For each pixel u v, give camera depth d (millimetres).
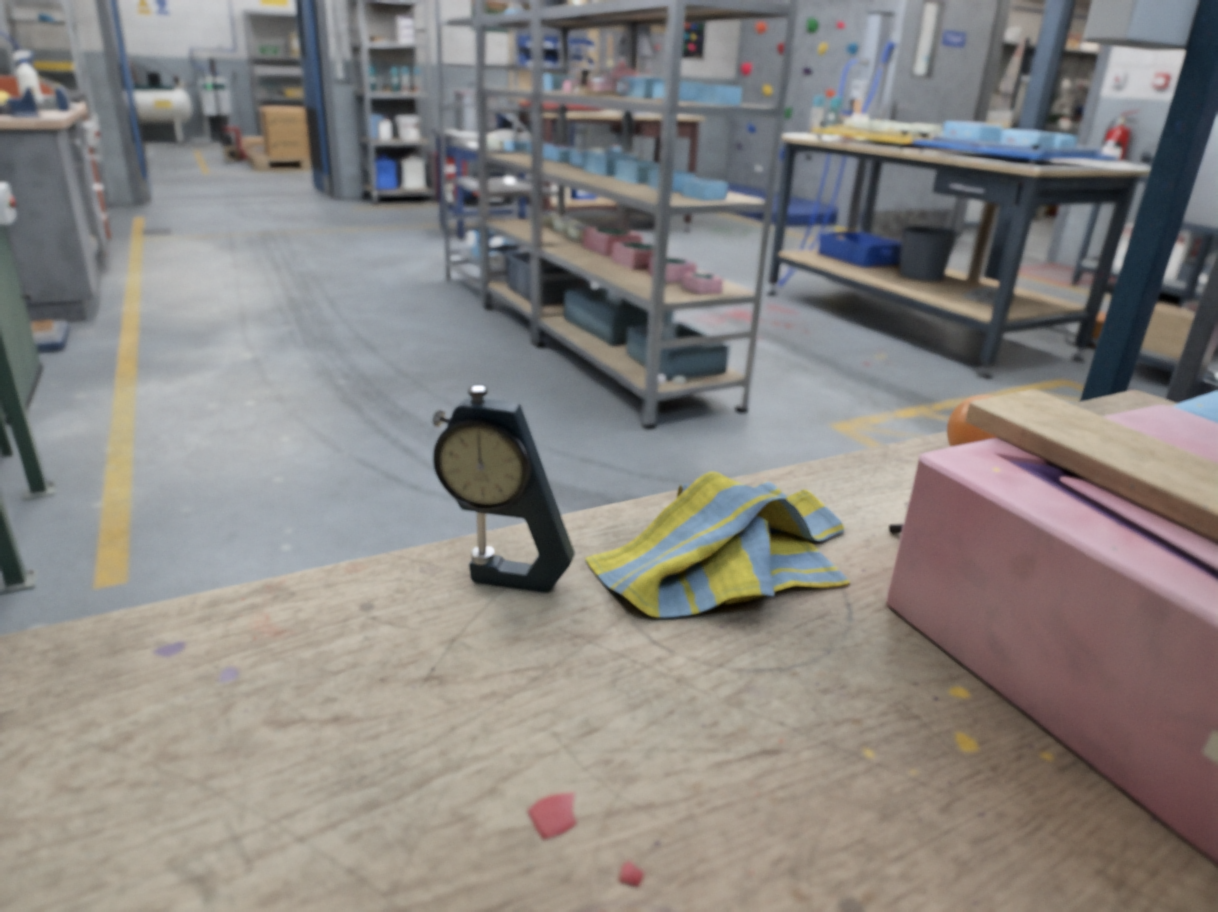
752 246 6180
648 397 2806
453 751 313
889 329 4205
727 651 376
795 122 8173
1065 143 3374
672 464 2615
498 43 7651
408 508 2280
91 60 6268
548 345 3702
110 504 2226
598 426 2872
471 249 4742
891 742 327
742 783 305
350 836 276
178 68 12123
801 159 8186
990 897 265
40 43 6079
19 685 334
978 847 282
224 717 324
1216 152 3200
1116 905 263
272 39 12521
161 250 5205
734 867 272
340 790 294
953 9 5981
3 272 2760
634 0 2478
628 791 299
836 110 4411
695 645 379
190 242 5467
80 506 2208
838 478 547
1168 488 329
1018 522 333
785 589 424
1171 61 5178
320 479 2416
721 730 330
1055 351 3979
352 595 403
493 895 259
